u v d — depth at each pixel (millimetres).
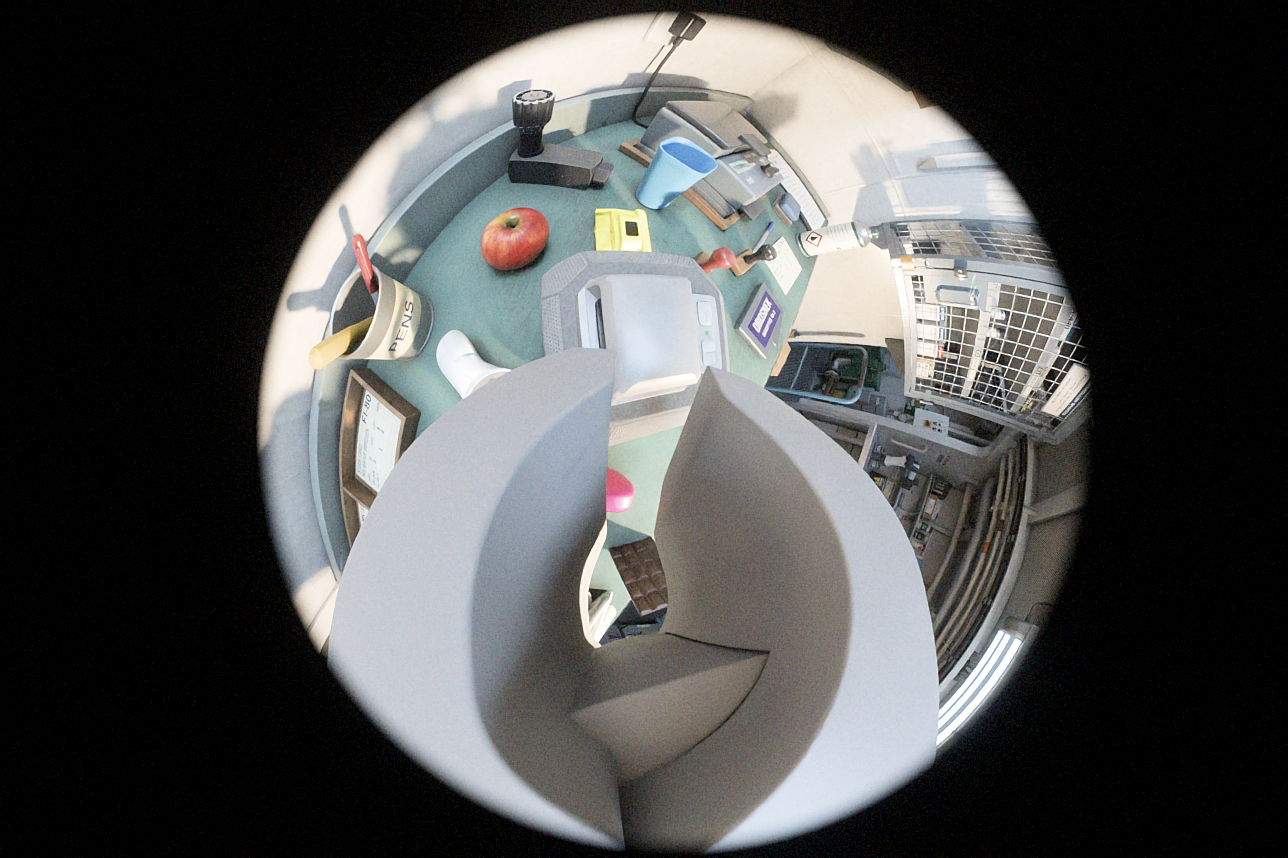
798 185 284
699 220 218
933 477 944
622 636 1274
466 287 116
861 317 707
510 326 160
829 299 767
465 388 115
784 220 289
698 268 110
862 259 445
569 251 163
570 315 85
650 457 279
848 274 562
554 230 143
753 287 294
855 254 450
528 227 96
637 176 152
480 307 134
